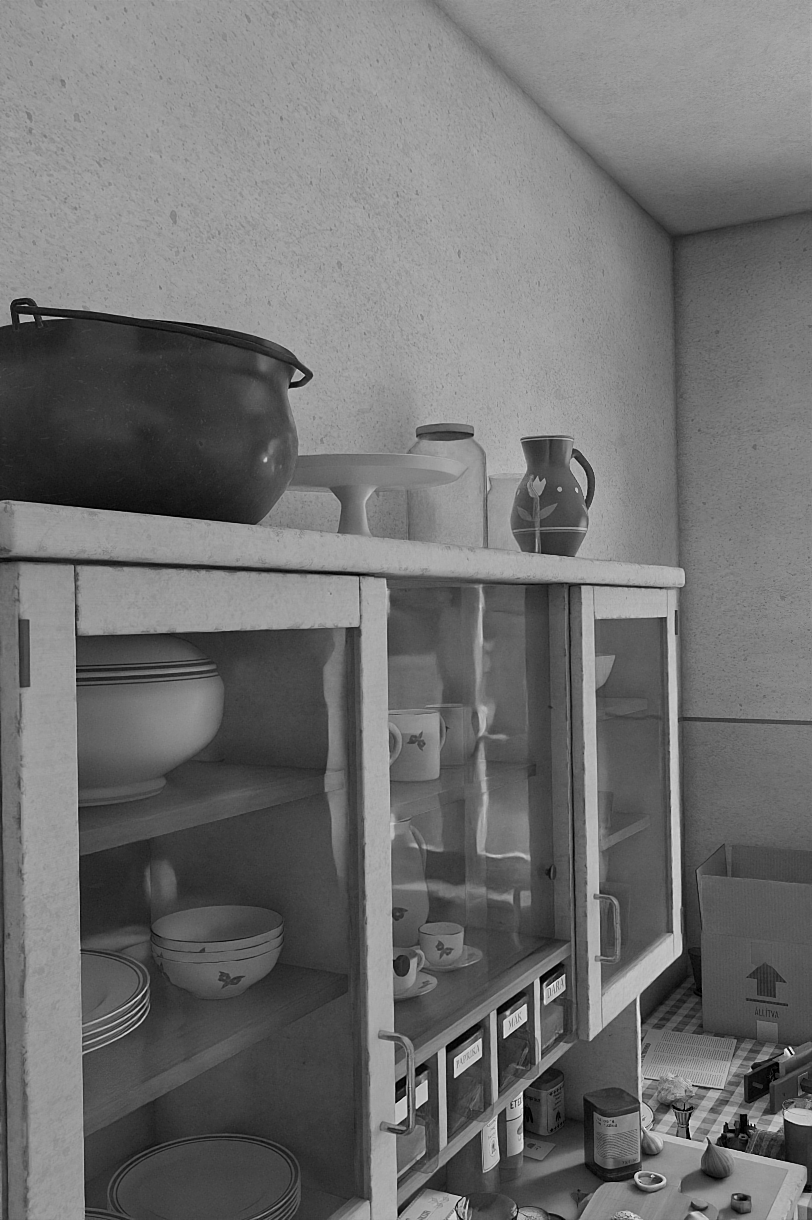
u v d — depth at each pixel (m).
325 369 1.612
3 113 1.118
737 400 3.068
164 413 0.886
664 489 3.043
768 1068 2.354
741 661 3.065
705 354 3.113
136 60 1.285
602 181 2.655
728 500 3.082
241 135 1.452
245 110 1.461
